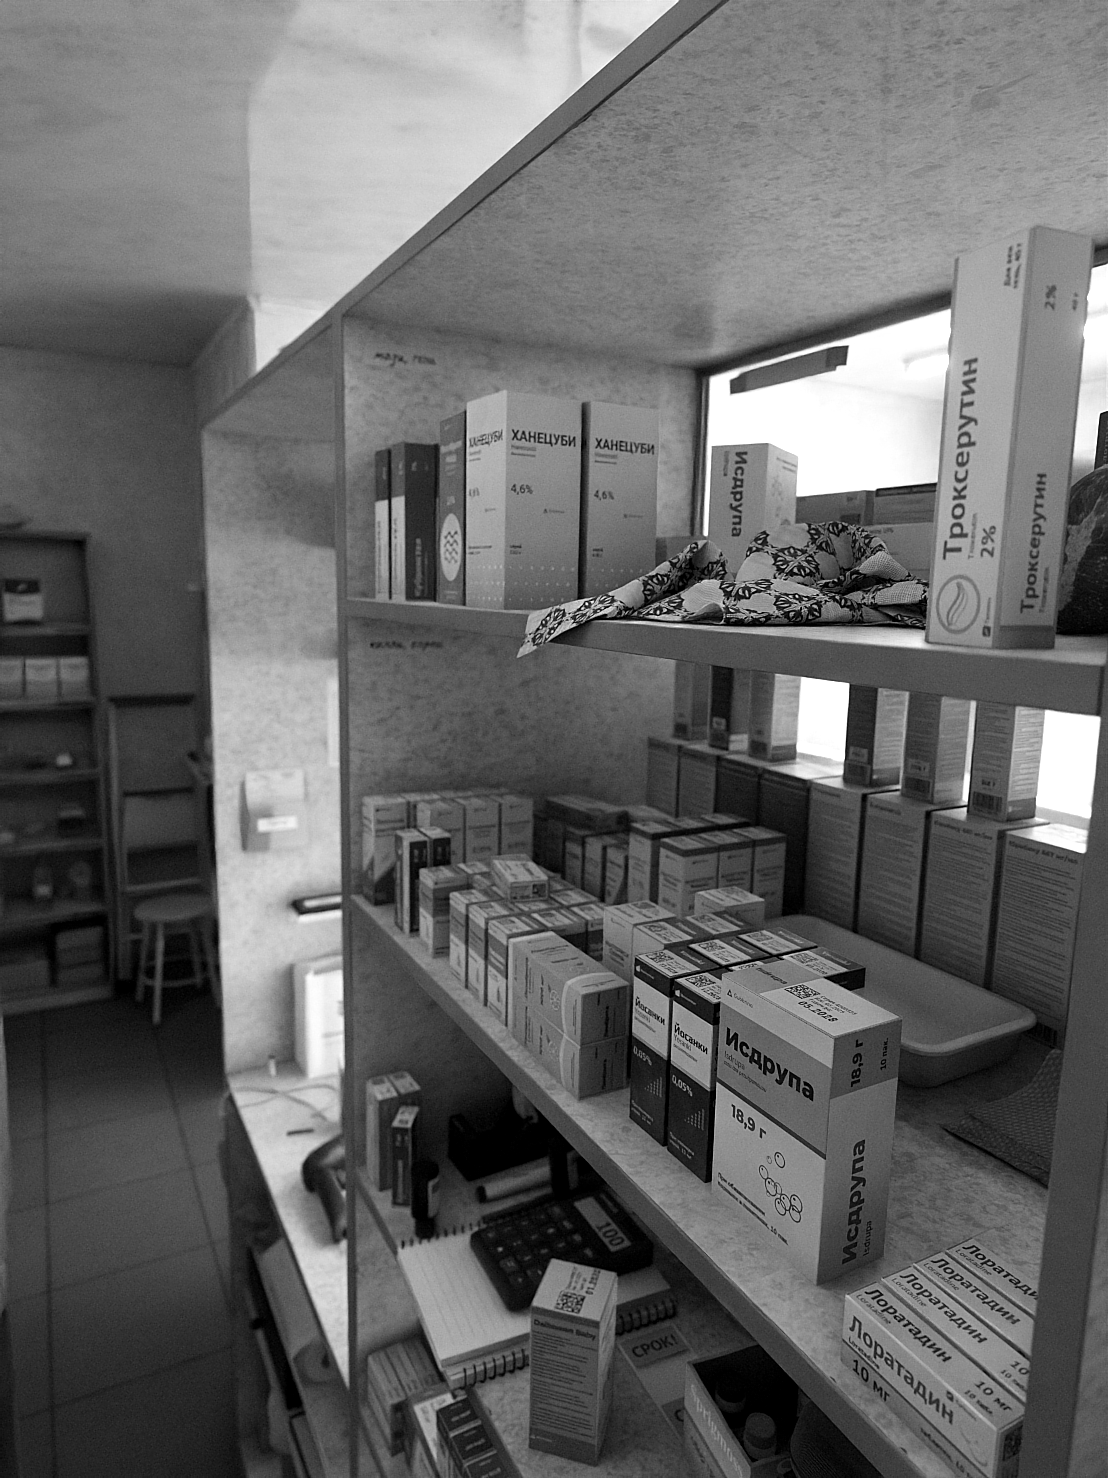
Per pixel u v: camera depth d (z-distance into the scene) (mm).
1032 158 550
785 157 555
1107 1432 313
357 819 990
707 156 556
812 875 893
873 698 850
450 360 966
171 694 4434
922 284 780
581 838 979
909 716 816
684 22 432
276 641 1766
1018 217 637
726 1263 467
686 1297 866
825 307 850
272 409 1428
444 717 1020
